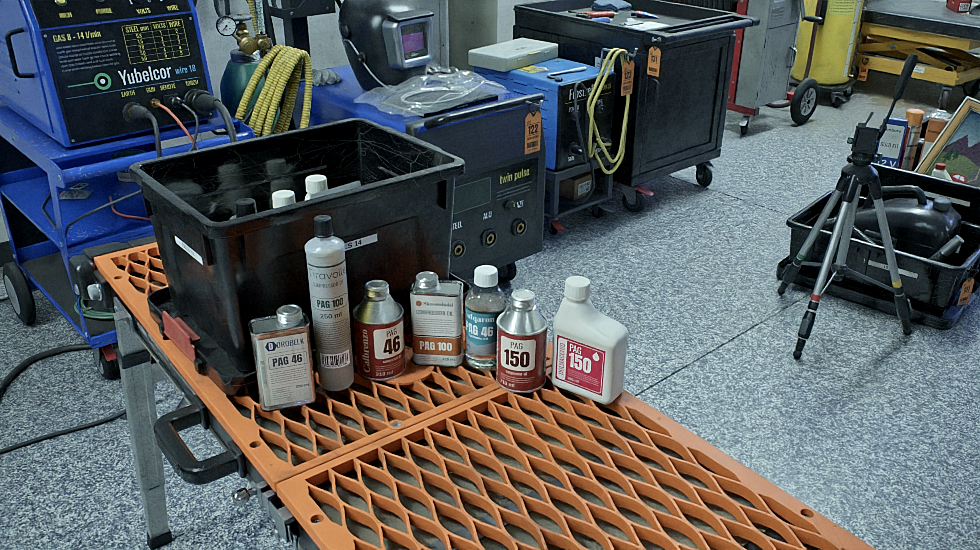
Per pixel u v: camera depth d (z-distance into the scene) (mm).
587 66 3331
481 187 2612
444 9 4011
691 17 3706
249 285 1028
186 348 1112
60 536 1892
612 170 3335
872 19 5096
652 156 3507
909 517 1968
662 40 3147
